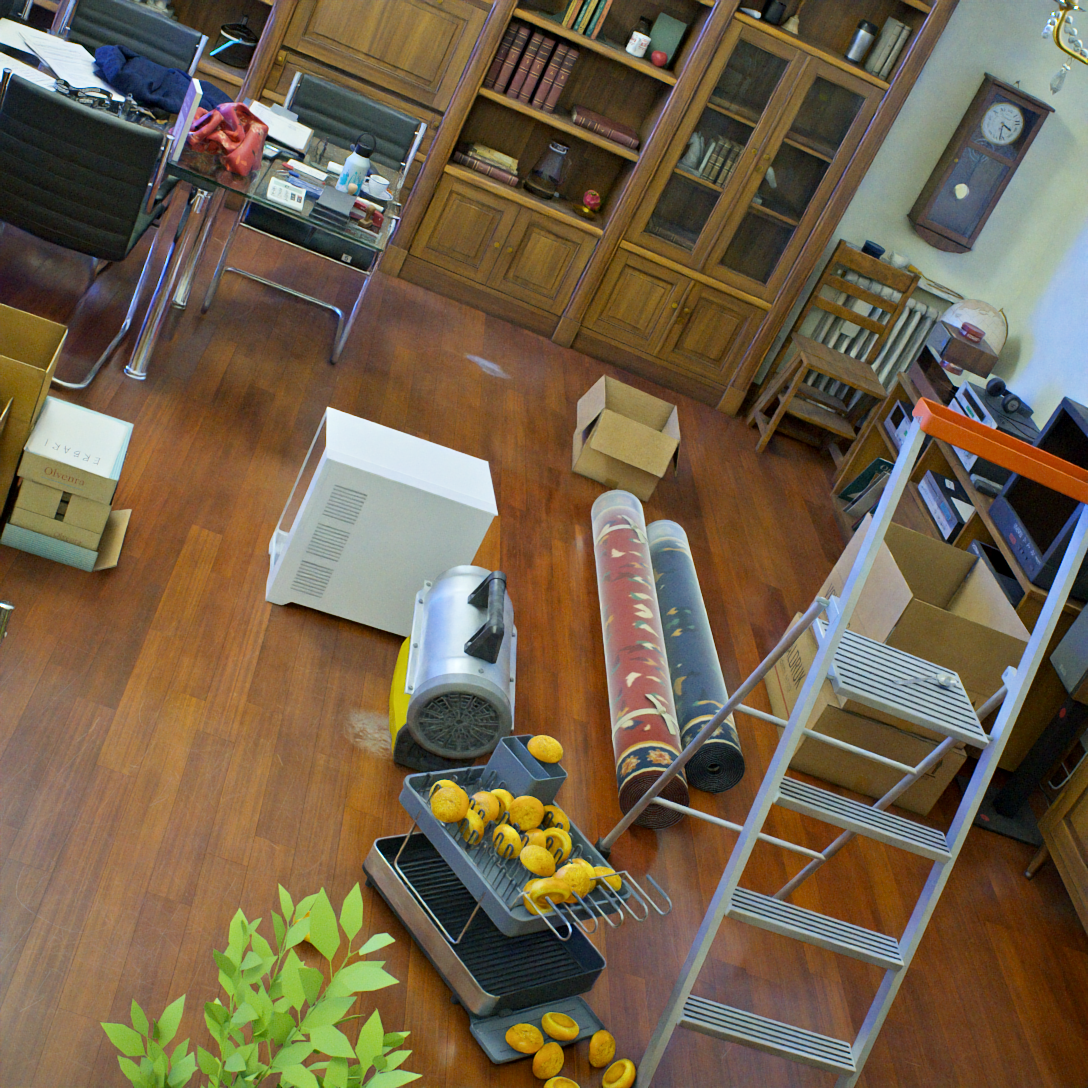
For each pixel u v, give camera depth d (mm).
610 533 4977
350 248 5285
